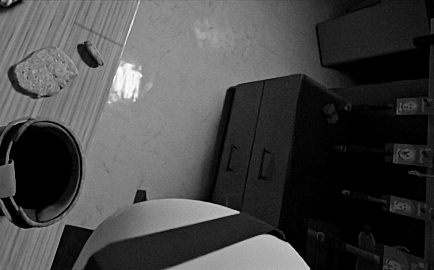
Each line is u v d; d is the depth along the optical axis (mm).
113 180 1238
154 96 1375
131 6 296
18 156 228
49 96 250
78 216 1156
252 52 1709
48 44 254
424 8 1464
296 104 1123
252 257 56
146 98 1354
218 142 1519
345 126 1249
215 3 1619
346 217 1181
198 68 1513
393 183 1081
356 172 1209
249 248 59
